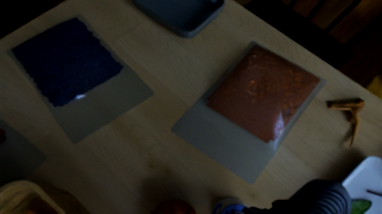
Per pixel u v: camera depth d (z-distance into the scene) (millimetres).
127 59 503
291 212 161
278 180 419
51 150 434
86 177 418
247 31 530
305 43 857
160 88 480
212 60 504
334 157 434
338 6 1490
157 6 548
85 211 384
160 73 492
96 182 415
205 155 433
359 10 1480
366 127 454
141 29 530
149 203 404
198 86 482
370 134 449
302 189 177
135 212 399
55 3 1445
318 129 452
